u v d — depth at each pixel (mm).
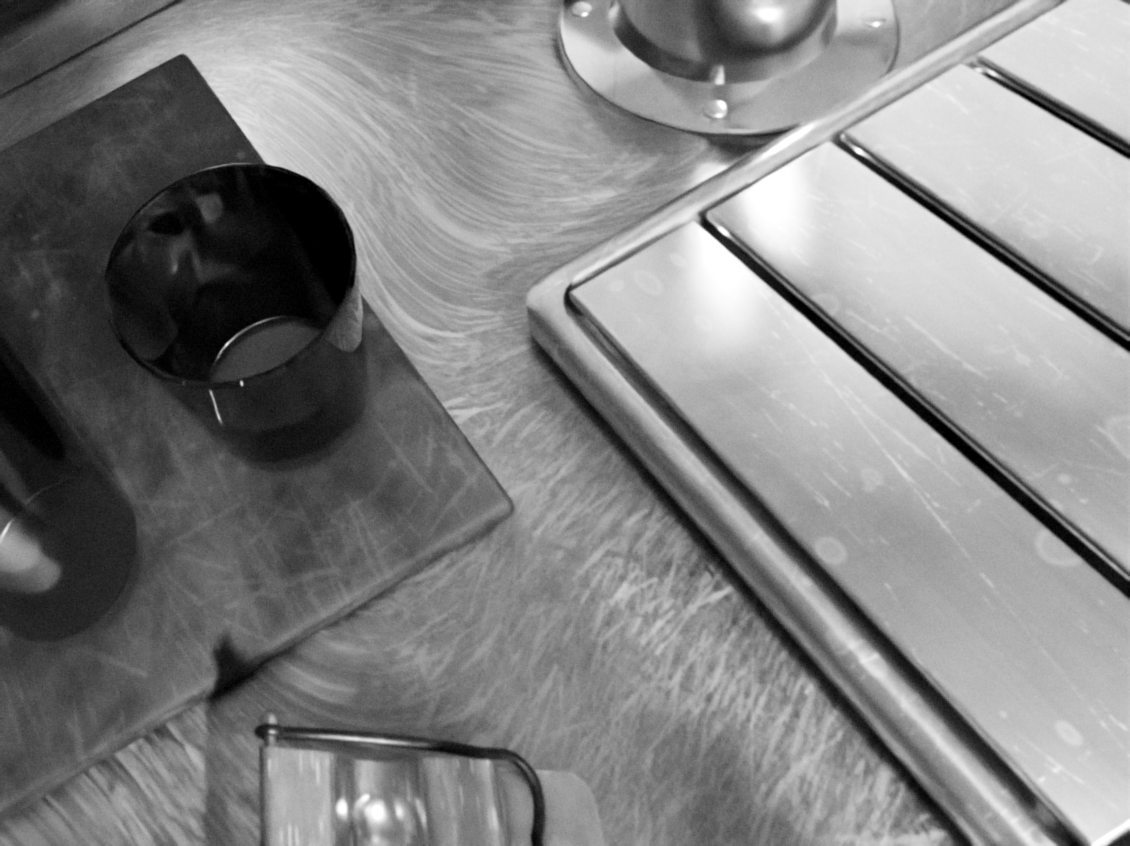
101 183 453
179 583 325
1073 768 219
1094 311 278
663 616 284
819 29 369
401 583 311
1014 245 294
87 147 471
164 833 287
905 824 241
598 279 327
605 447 319
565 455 321
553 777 267
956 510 256
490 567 306
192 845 283
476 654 292
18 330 413
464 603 302
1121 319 273
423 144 421
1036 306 282
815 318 313
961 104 328
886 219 311
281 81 471
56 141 480
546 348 336
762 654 271
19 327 413
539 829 254
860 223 313
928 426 271
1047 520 262
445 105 431
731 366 297
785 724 260
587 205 378
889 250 304
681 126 380
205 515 337
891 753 250
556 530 307
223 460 348
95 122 481
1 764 305
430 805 247
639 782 262
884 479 265
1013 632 237
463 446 325
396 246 392
